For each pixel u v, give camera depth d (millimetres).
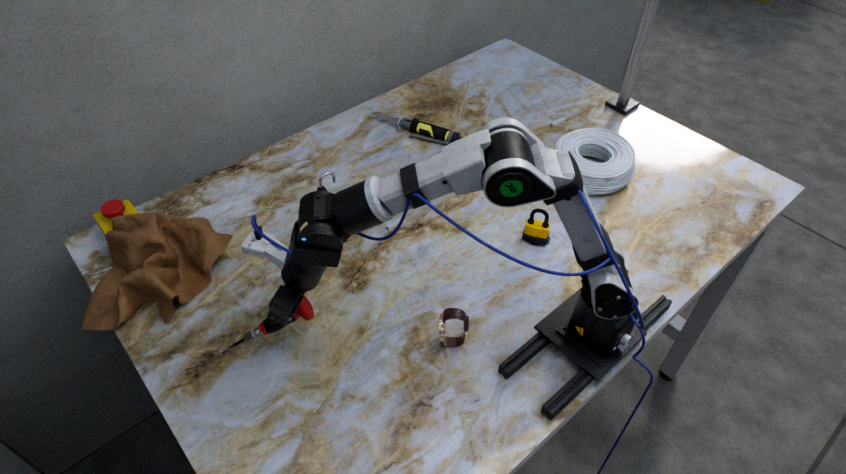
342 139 1313
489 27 1722
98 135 1111
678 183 1204
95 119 1090
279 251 802
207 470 787
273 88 1322
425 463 794
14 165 1038
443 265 1046
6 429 1347
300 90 1378
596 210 1147
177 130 1218
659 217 1133
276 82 1319
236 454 803
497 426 831
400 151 1282
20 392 1317
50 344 1300
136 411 1612
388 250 1072
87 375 1422
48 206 1122
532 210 1038
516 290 1006
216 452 805
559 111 1390
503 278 1025
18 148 1027
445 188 663
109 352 1428
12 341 1231
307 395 866
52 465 1510
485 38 1738
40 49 965
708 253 1066
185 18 1099
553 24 1939
